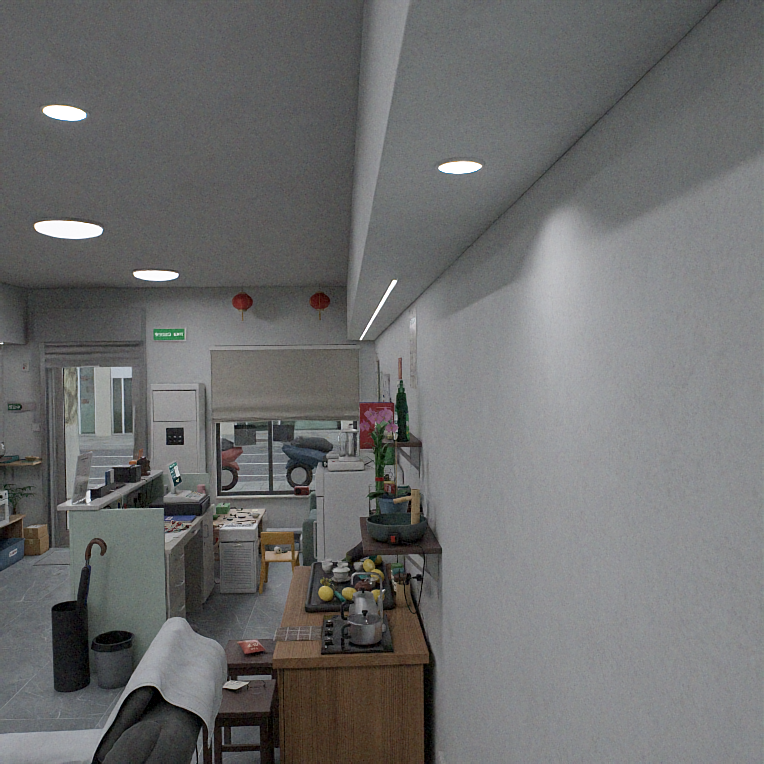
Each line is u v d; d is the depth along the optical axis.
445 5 0.637
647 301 0.803
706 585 0.677
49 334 7.043
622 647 0.885
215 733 3.056
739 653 0.618
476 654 1.880
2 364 7.208
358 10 1.746
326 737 2.711
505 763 1.544
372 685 2.719
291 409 7.351
